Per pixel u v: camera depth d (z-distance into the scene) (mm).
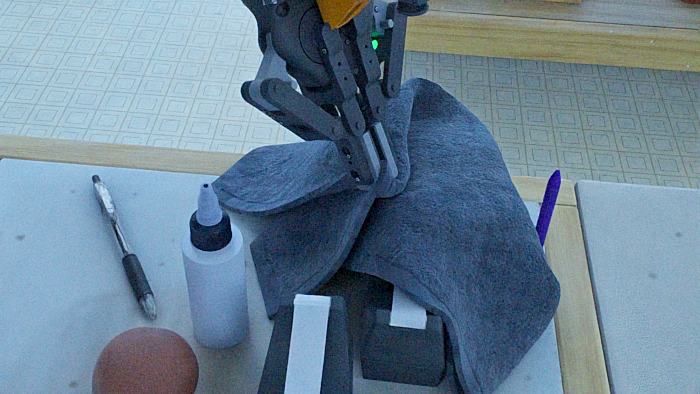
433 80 2136
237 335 515
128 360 449
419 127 567
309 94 488
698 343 538
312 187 560
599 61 1927
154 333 466
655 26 1900
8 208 598
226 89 2068
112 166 637
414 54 2218
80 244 576
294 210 571
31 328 523
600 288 569
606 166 1921
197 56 2164
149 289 538
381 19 508
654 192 642
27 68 2091
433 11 1906
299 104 452
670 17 1929
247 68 2136
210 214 456
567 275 577
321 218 558
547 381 512
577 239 602
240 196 609
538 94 2112
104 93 2032
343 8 442
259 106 456
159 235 585
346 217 525
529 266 509
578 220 617
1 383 494
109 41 2194
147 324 528
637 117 2061
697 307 560
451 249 497
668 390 511
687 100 2121
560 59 1931
